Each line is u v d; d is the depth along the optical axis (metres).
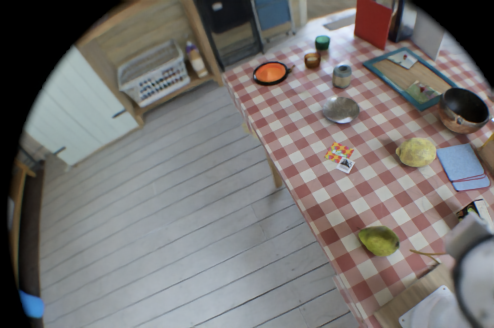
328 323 1.123
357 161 0.599
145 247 1.464
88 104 1.519
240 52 2.081
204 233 1.431
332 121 0.664
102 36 1.534
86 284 1.436
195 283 1.317
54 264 1.548
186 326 1.230
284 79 0.765
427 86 0.651
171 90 1.856
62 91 1.336
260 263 1.299
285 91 0.745
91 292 1.405
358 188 0.569
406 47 0.752
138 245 1.479
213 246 1.388
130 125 1.830
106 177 1.781
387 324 0.435
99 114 1.625
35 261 1.597
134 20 1.559
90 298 1.390
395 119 0.632
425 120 0.614
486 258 0.150
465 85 0.645
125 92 1.705
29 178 2.041
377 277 0.483
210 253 1.373
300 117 0.689
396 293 0.463
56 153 1.688
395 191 0.549
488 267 0.142
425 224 0.506
